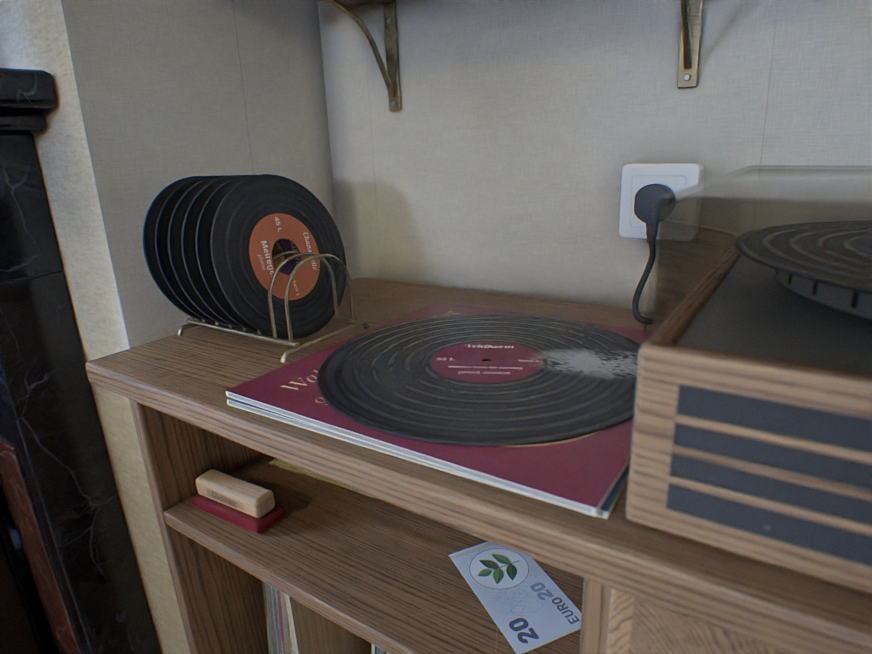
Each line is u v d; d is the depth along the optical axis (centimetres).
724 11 56.4
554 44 66.8
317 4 84.2
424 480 34.9
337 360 51.9
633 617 29.8
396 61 79.0
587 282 72.9
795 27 53.5
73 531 77.7
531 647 45.1
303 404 43.6
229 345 61.1
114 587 83.9
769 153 57.7
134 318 68.0
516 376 46.7
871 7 49.8
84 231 66.5
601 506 30.7
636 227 63.8
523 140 72.4
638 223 63.5
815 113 54.6
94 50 59.7
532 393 43.4
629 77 63.3
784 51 54.5
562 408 40.8
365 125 85.7
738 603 25.0
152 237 59.7
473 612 48.9
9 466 76.7
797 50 53.9
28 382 70.5
